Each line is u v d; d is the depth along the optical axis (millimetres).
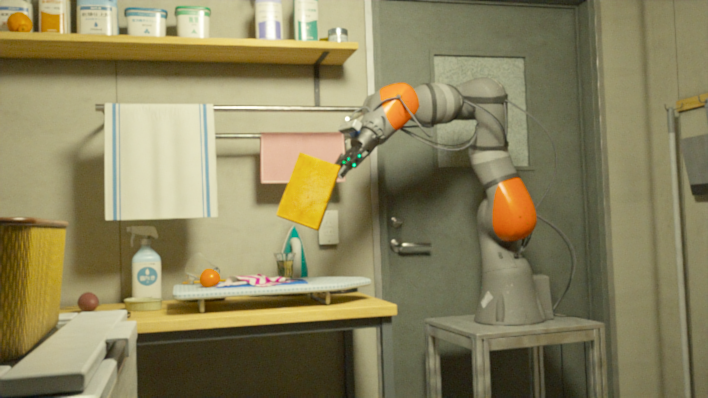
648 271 2863
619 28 2881
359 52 2600
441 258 2735
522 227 2299
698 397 2655
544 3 2880
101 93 2368
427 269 2718
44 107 2322
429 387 2501
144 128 2143
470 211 2774
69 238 2323
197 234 2426
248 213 2472
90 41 2141
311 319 1942
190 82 2443
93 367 708
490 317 2325
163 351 2380
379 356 2563
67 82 2343
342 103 2575
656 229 2863
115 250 2357
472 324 2348
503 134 2287
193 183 2166
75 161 2338
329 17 2578
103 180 2357
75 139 2341
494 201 2330
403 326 2684
